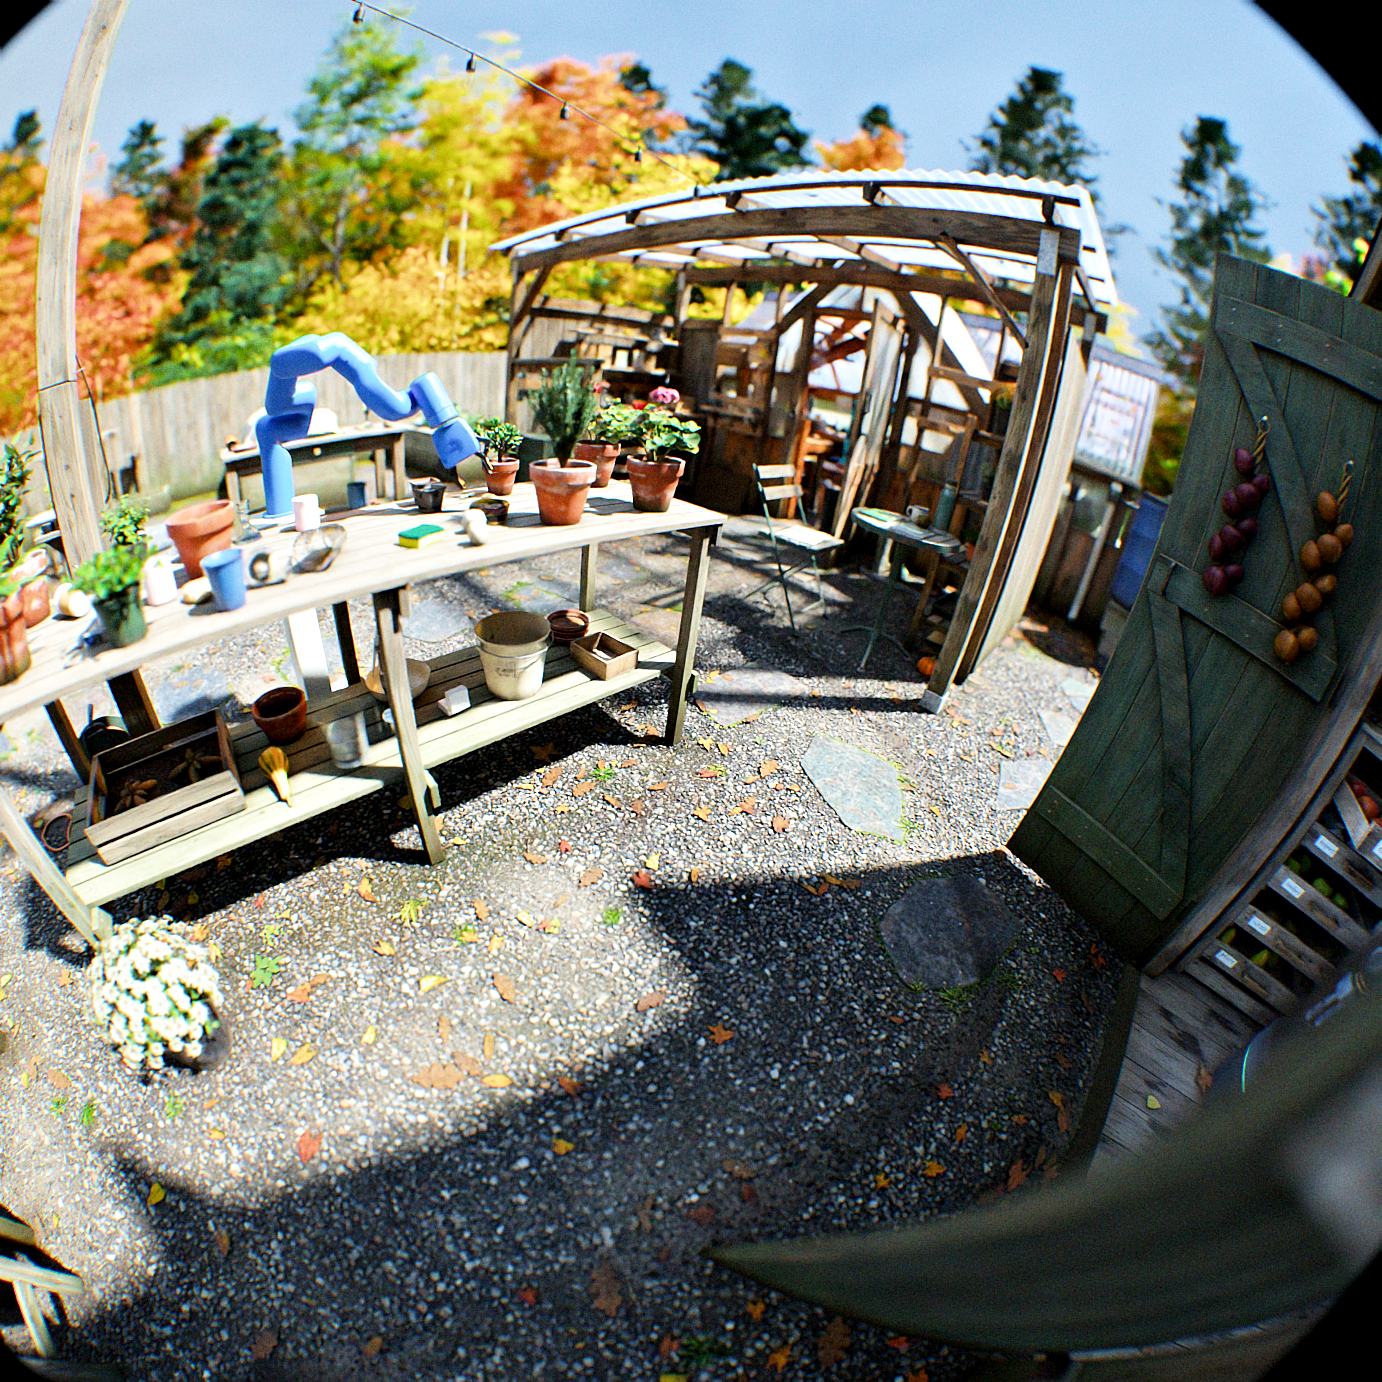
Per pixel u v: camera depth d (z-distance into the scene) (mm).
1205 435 744
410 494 4678
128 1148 484
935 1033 1023
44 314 450
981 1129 800
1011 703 2430
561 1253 604
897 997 1117
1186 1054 811
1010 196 1192
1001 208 1343
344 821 1409
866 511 2333
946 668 2148
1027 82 7995
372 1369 321
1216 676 860
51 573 2844
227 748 1011
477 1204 663
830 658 2579
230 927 1030
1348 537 441
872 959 1214
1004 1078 899
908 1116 853
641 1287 562
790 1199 715
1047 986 1101
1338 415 398
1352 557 465
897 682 2461
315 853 1291
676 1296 549
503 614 1527
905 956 1211
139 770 966
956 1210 644
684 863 1456
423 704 1429
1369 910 555
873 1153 783
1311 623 592
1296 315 392
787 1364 417
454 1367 371
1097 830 1208
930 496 3725
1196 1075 745
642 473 1334
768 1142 823
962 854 1539
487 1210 656
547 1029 1011
